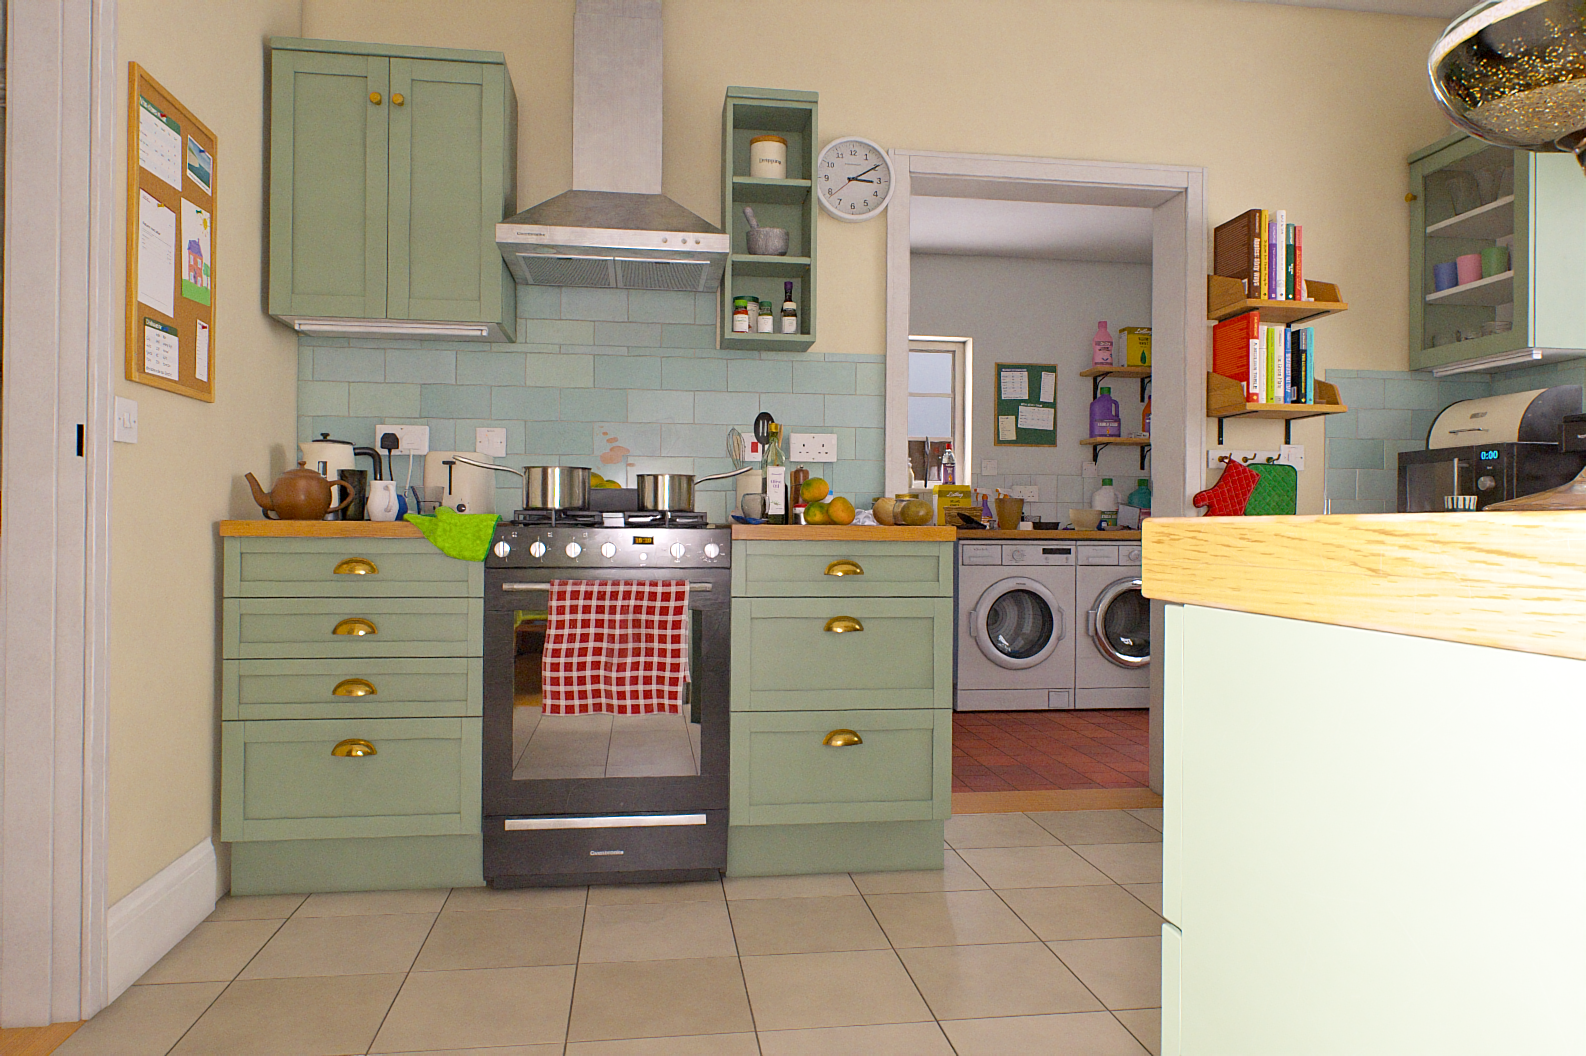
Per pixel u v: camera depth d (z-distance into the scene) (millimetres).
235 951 2225
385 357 3115
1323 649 366
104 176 1936
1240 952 414
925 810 2725
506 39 3169
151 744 2177
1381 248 3569
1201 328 3460
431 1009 1967
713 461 3247
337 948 2246
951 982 2103
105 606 1953
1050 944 2300
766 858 2738
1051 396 5830
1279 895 389
